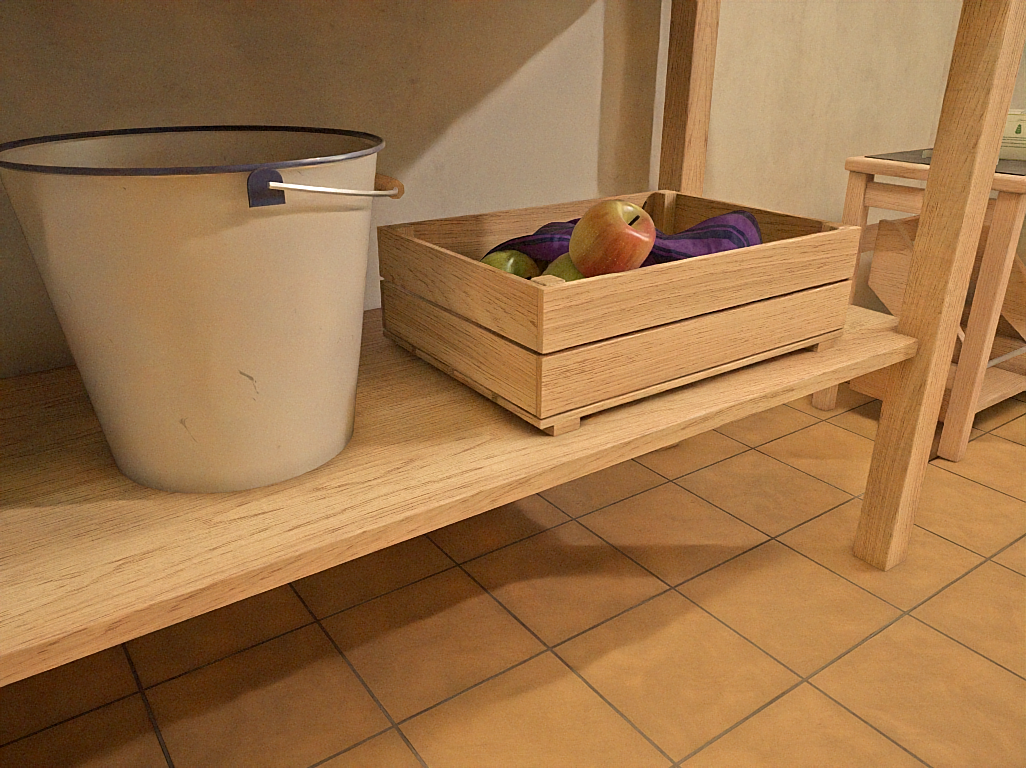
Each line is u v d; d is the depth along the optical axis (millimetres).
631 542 1143
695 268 759
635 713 851
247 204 531
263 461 630
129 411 600
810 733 827
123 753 800
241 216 532
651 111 1246
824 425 1498
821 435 1460
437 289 806
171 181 507
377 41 964
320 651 935
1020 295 1531
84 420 750
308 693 874
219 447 611
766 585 1053
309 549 562
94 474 657
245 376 589
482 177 1108
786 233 968
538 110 1126
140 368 575
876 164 1356
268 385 601
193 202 517
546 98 1127
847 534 1164
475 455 690
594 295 696
